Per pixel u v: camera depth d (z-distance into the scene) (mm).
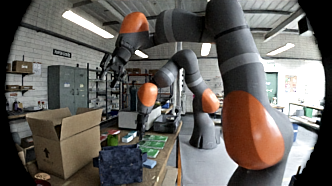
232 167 812
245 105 338
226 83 423
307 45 5288
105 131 1416
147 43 692
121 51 582
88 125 811
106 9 3543
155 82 956
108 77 5730
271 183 339
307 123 3749
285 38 5545
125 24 604
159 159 895
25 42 2561
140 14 615
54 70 3093
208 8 443
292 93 5555
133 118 1443
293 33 5427
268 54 5378
